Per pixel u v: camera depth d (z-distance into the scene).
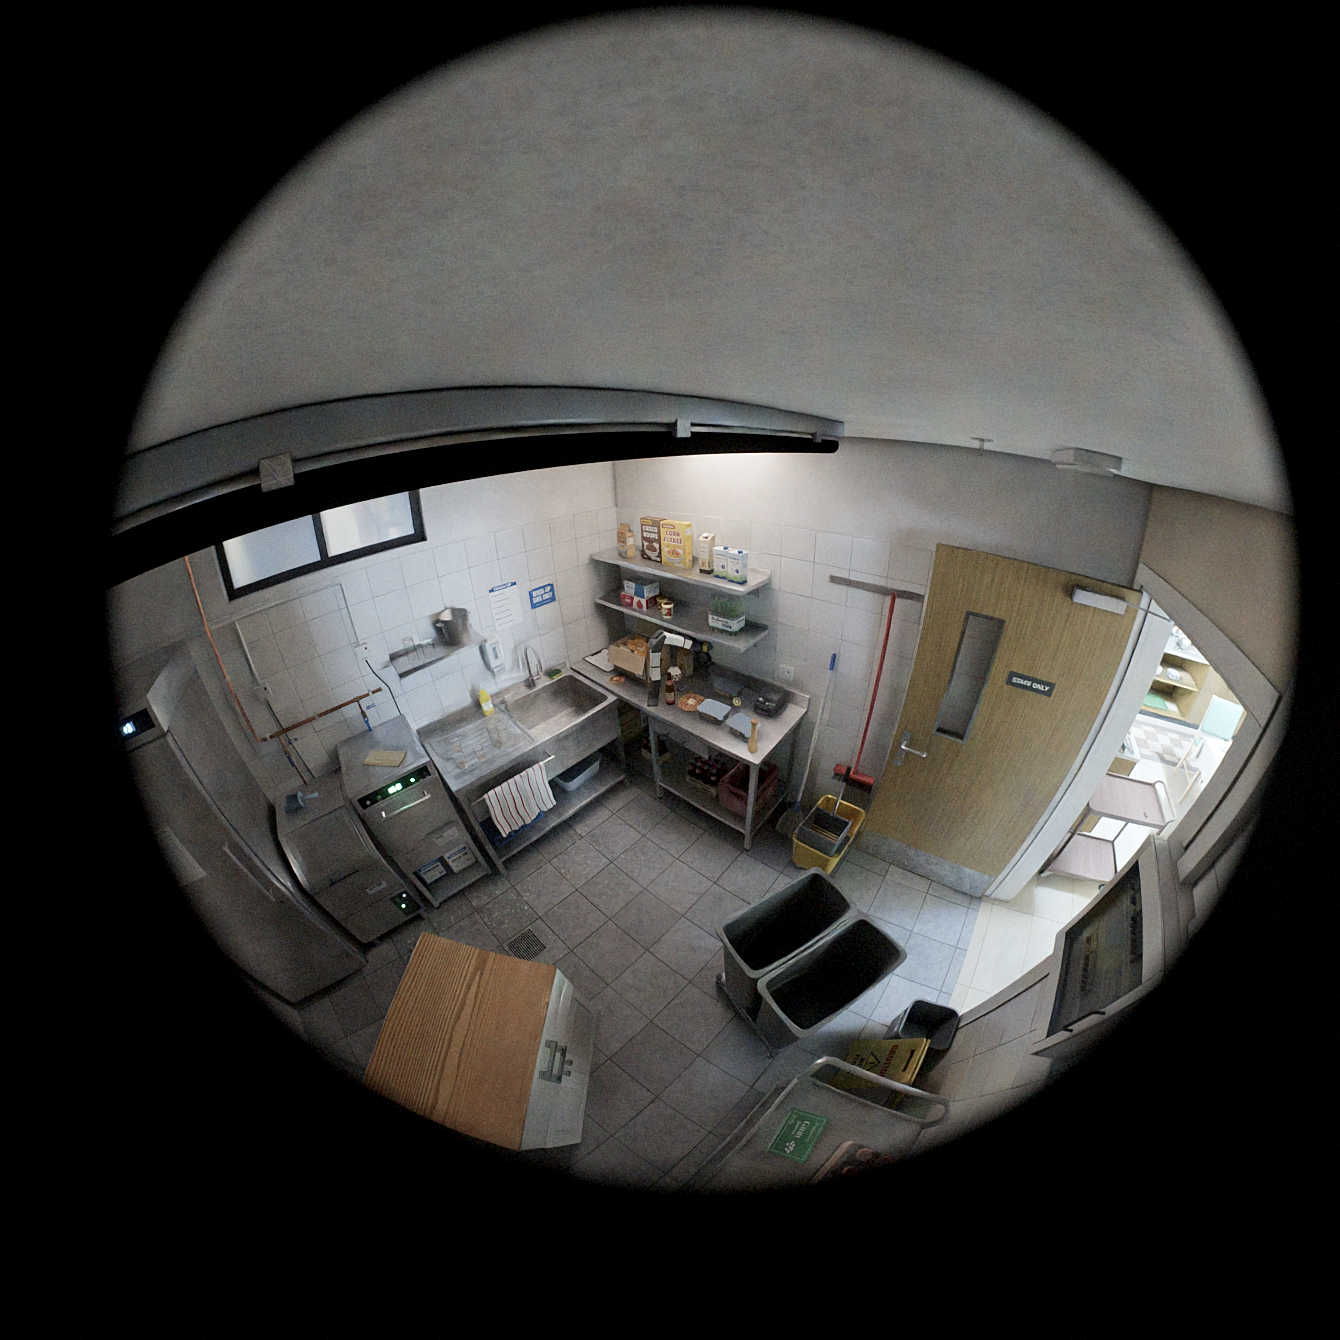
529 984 0.966
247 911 0.689
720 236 0.084
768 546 2.285
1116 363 0.107
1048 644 1.318
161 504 0.098
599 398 0.352
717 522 2.457
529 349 0.188
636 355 0.233
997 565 1.401
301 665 1.452
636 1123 0.773
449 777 1.806
